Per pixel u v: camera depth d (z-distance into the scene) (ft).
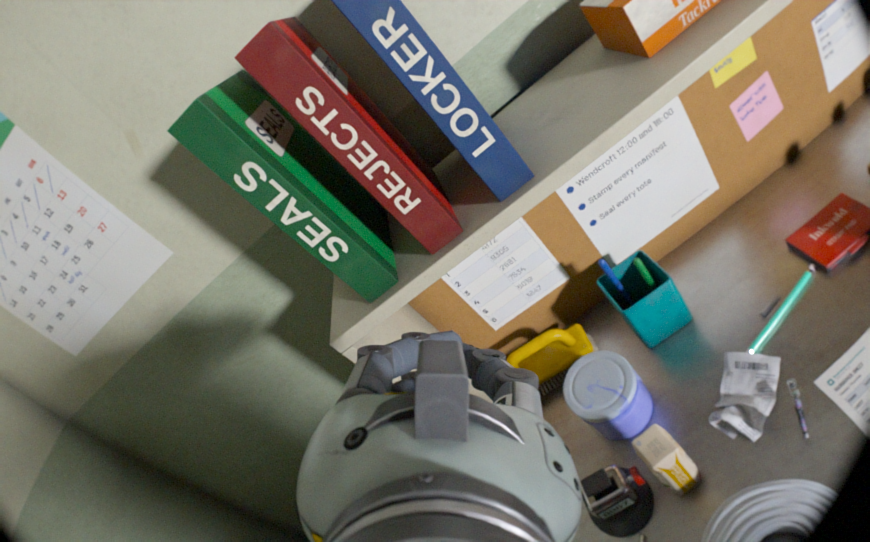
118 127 1.748
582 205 2.073
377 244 1.536
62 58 1.588
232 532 2.915
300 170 1.397
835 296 1.547
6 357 2.226
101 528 2.241
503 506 0.292
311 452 0.435
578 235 2.153
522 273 2.221
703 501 1.439
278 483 2.978
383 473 0.354
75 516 2.165
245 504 3.069
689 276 2.105
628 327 2.161
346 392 0.536
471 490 0.298
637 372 1.970
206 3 1.579
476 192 1.515
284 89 1.132
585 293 2.337
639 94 1.246
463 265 2.156
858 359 1.337
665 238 2.229
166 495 2.720
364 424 0.431
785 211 1.942
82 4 1.510
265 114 1.476
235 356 2.388
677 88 1.201
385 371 0.626
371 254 1.419
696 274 2.084
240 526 2.999
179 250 2.047
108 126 1.740
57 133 1.720
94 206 1.887
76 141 1.748
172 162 1.848
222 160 1.200
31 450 2.201
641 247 2.237
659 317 1.900
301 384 2.541
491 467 0.356
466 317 2.317
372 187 1.290
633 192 2.073
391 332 1.843
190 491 2.881
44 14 1.501
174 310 2.202
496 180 1.327
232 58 1.685
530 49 1.803
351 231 1.408
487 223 1.341
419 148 1.951
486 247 2.122
